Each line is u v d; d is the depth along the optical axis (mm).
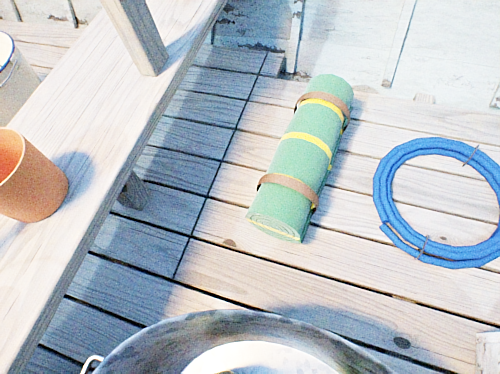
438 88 920
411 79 935
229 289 676
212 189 795
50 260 439
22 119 579
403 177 753
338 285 655
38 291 420
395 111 845
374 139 810
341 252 687
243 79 964
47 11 1257
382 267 662
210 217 761
